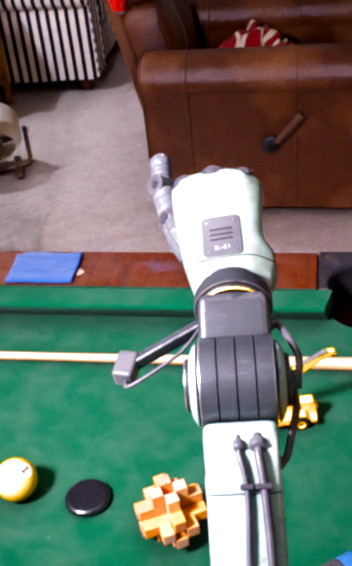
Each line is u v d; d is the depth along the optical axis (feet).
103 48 14.329
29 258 4.814
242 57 9.177
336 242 9.543
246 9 11.068
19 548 3.277
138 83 9.377
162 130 9.758
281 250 9.509
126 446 3.692
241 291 2.128
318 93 9.189
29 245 10.139
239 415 1.901
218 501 1.825
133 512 3.375
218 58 9.227
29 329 4.499
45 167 11.962
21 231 10.450
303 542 3.175
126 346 4.295
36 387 4.088
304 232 9.793
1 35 13.948
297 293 4.311
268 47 9.272
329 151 9.585
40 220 10.645
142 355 2.206
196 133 9.712
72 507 3.381
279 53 9.127
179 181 2.397
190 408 1.960
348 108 9.241
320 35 11.145
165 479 3.167
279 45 10.100
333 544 3.155
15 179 11.723
